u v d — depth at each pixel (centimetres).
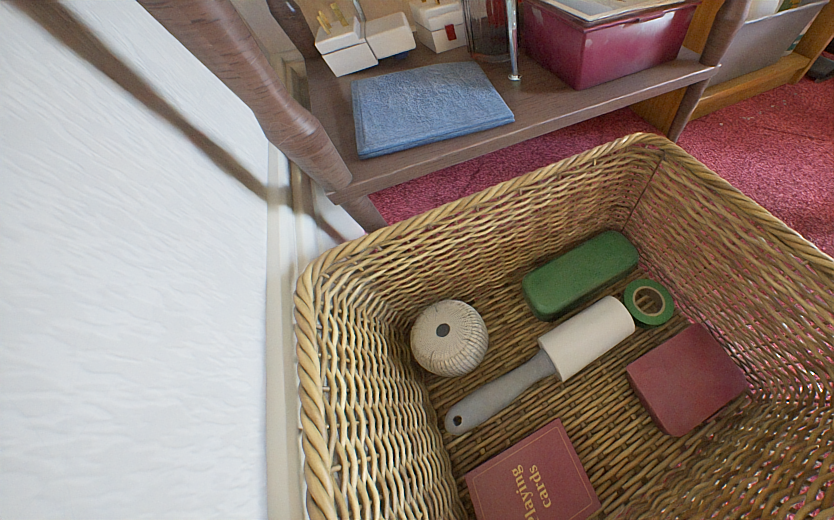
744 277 25.4
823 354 21.7
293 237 22.9
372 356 22.3
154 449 9.9
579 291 31.0
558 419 25.3
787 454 18.6
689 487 21.4
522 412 27.9
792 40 56.2
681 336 29.5
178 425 10.9
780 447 19.5
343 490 13.8
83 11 14.8
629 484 24.6
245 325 16.2
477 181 48.3
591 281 31.7
